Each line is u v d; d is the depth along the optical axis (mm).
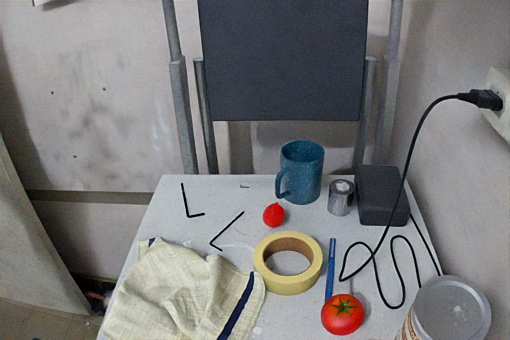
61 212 1188
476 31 378
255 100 650
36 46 800
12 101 909
